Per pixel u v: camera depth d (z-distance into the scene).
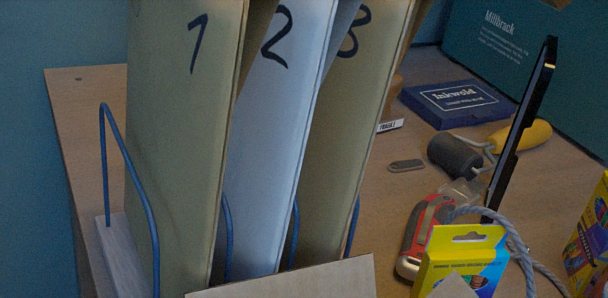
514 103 0.744
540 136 0.633
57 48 0.670
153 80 0.296
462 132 0.663
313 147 0.324
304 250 0.351
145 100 0.314
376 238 0.490
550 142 0.669
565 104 0.669
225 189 0.336
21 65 0.663
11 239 0.783
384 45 0.268
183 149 0.278
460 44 0.811
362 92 0.284
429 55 0.843
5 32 0.637
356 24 0.276
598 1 0.615
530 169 0.614
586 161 0.643
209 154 0.260
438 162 0.588
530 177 0.601
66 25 0.660
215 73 0.241
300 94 0.262
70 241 0.826
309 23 0.247
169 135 0.287
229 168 0.327
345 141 0.301
